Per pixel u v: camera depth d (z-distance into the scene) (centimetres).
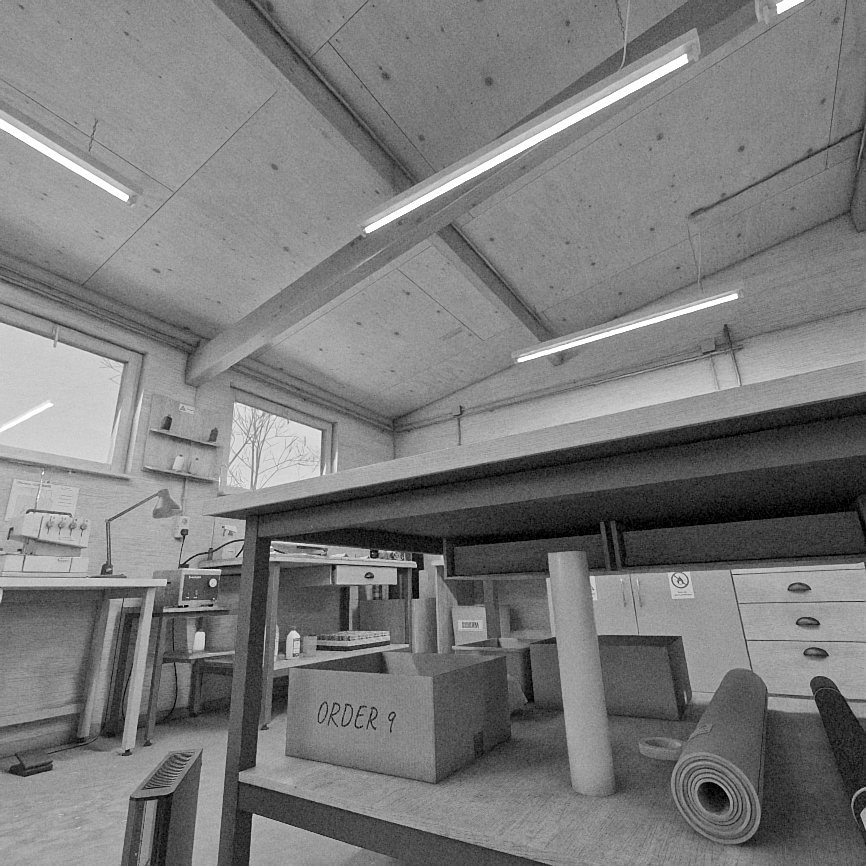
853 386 60.2
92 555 270.9
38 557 217.6
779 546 141.4
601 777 94.0
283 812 103.6
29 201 240.6
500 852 78.2
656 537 159.7
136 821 83.4
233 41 178.3
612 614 311.0
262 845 136.6
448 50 209.7
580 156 268.4
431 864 83.8
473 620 372.7
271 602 277.6
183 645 301.9
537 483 89.7
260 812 107.0
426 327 388.9
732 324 369.9
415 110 230.8
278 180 252.0
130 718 225.4
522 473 91.9
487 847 79.0
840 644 248.9
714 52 228.8
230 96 212.2
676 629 289.8
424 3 193.0
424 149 249.7
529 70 222.7
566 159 268.8
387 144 243.9
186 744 236.6
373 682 115.0
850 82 254.2
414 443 511.6
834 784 95.1
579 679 99.4
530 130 198.9
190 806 101.6
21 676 236.0
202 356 331.3
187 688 298.9
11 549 242.3
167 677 290.6
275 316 294.5
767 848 72.8
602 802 90.3
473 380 481.6
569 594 104.5
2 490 243.9
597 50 219.6
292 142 235.1
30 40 183.5
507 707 134.7
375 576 351.0
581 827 81.1
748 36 224.7
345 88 216.9
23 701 234.8
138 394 315.3
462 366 453.4
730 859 70.2
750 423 70.4
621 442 77.5
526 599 405.3
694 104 251.2
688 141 270.9
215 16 170.5
